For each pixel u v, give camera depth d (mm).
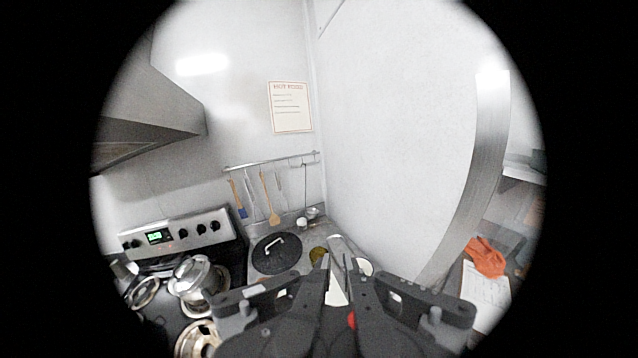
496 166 82
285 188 617
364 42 214
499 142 71
